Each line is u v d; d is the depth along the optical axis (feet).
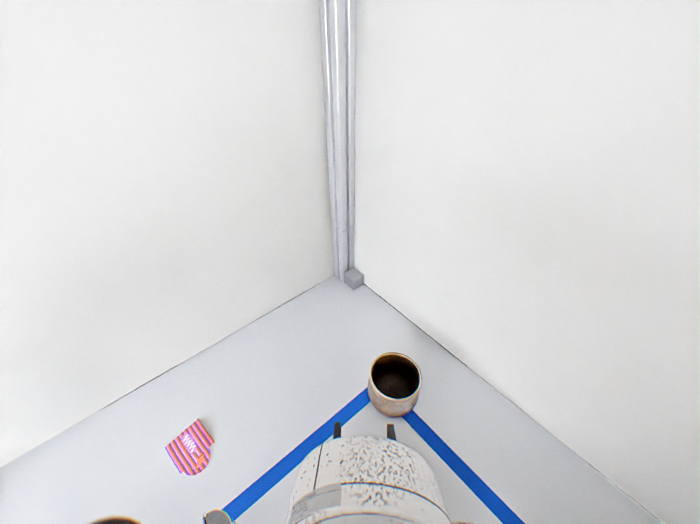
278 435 1.638
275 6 1.293
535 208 1.161
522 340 1.486
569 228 1.096
